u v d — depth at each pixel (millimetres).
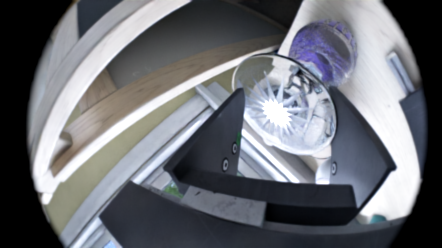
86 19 67
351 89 171
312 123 73
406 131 108
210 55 183
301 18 155
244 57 211
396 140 133
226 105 74
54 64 50
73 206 262
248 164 496
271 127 108
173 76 146
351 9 91
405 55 63
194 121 442
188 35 213
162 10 65
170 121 415
